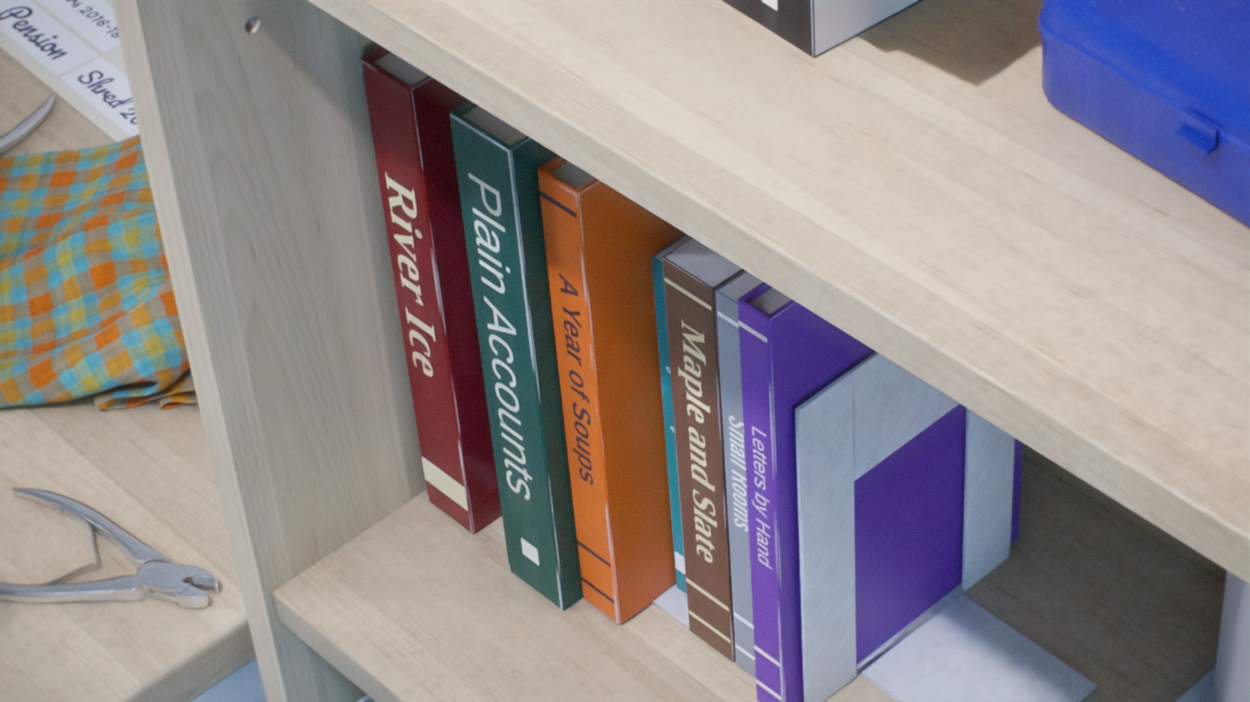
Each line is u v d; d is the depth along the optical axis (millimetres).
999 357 742
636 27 862
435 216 1084
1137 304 754
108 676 1216
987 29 852
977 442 1105
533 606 1165
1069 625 1140
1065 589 1155
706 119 826
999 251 774
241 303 1085
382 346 1156
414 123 1052
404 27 872
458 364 1136
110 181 1467
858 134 816
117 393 1338
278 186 1070
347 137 1084
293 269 1097
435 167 1071
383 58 1062
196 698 1242
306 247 1096
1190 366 735
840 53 846
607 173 827
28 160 1495
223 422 1112
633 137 821
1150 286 759
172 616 1241
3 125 1523
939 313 756
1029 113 819
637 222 1034
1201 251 769
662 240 1050
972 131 814
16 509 1297
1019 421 735
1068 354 741
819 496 1040
